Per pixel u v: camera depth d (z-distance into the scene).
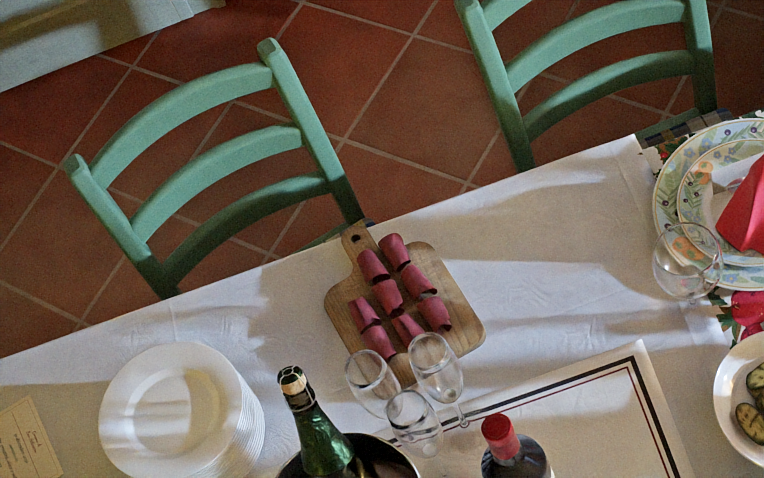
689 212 1.838
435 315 1.842
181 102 2.049
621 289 1.830
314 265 1.972
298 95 2.100
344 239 1.962
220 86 2.056
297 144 2.174
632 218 1.880
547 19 3.078
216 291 1.991
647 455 1.702
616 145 1.949
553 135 2.914
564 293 1.850
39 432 1.942
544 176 1.951
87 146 3.228
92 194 2.053
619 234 1.873
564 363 1.797
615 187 1.911
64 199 3.163
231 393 1.781
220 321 1.964
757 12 2.946
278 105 3.143
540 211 1.924
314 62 3.182
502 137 2.944
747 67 2.879
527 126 2.197
